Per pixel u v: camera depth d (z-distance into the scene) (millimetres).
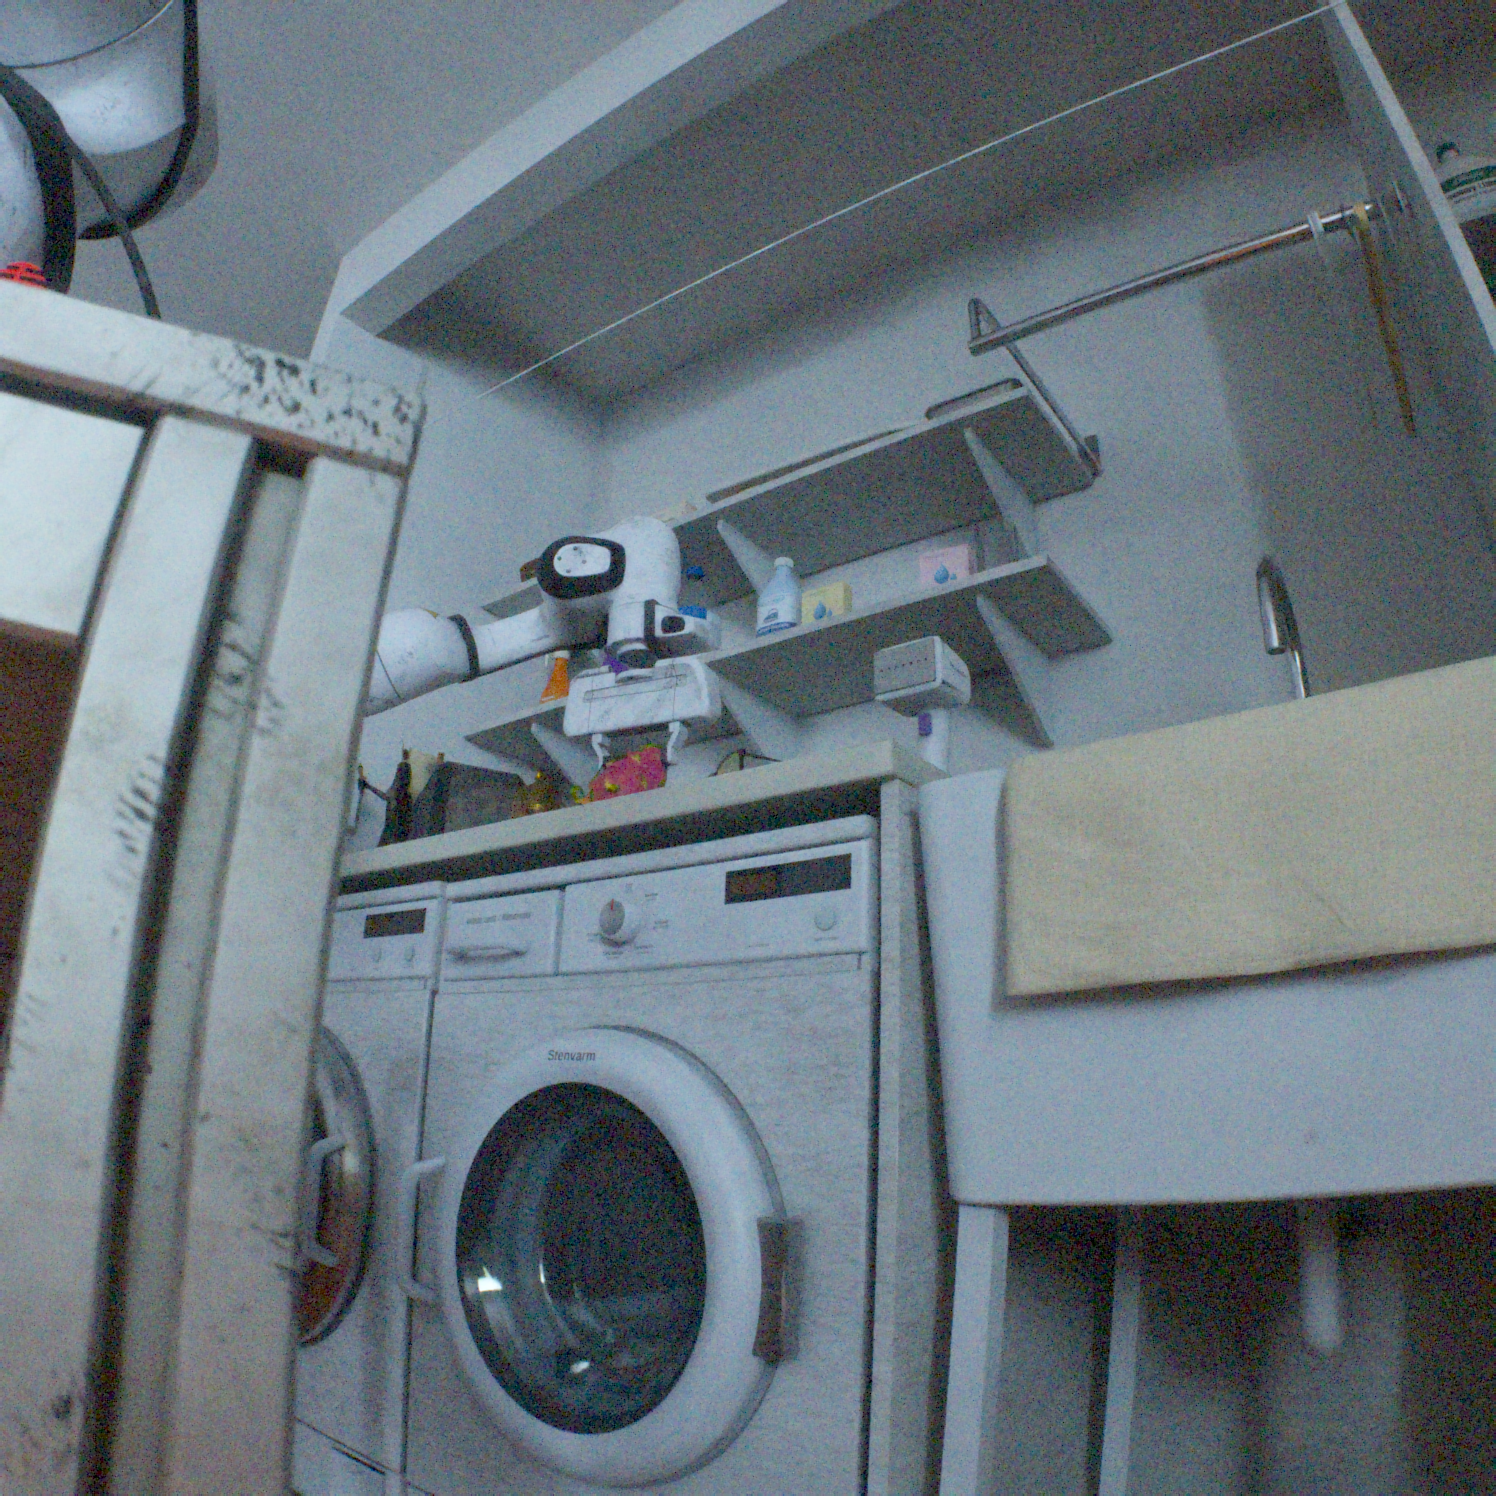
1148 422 1718
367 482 149
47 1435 92
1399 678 656
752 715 1866
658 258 2227
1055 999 760
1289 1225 1077
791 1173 860
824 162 1955
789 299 2338
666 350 2520
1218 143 1784
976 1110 774
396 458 153
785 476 1801
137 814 120
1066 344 1875
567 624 1343
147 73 380
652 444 2550
